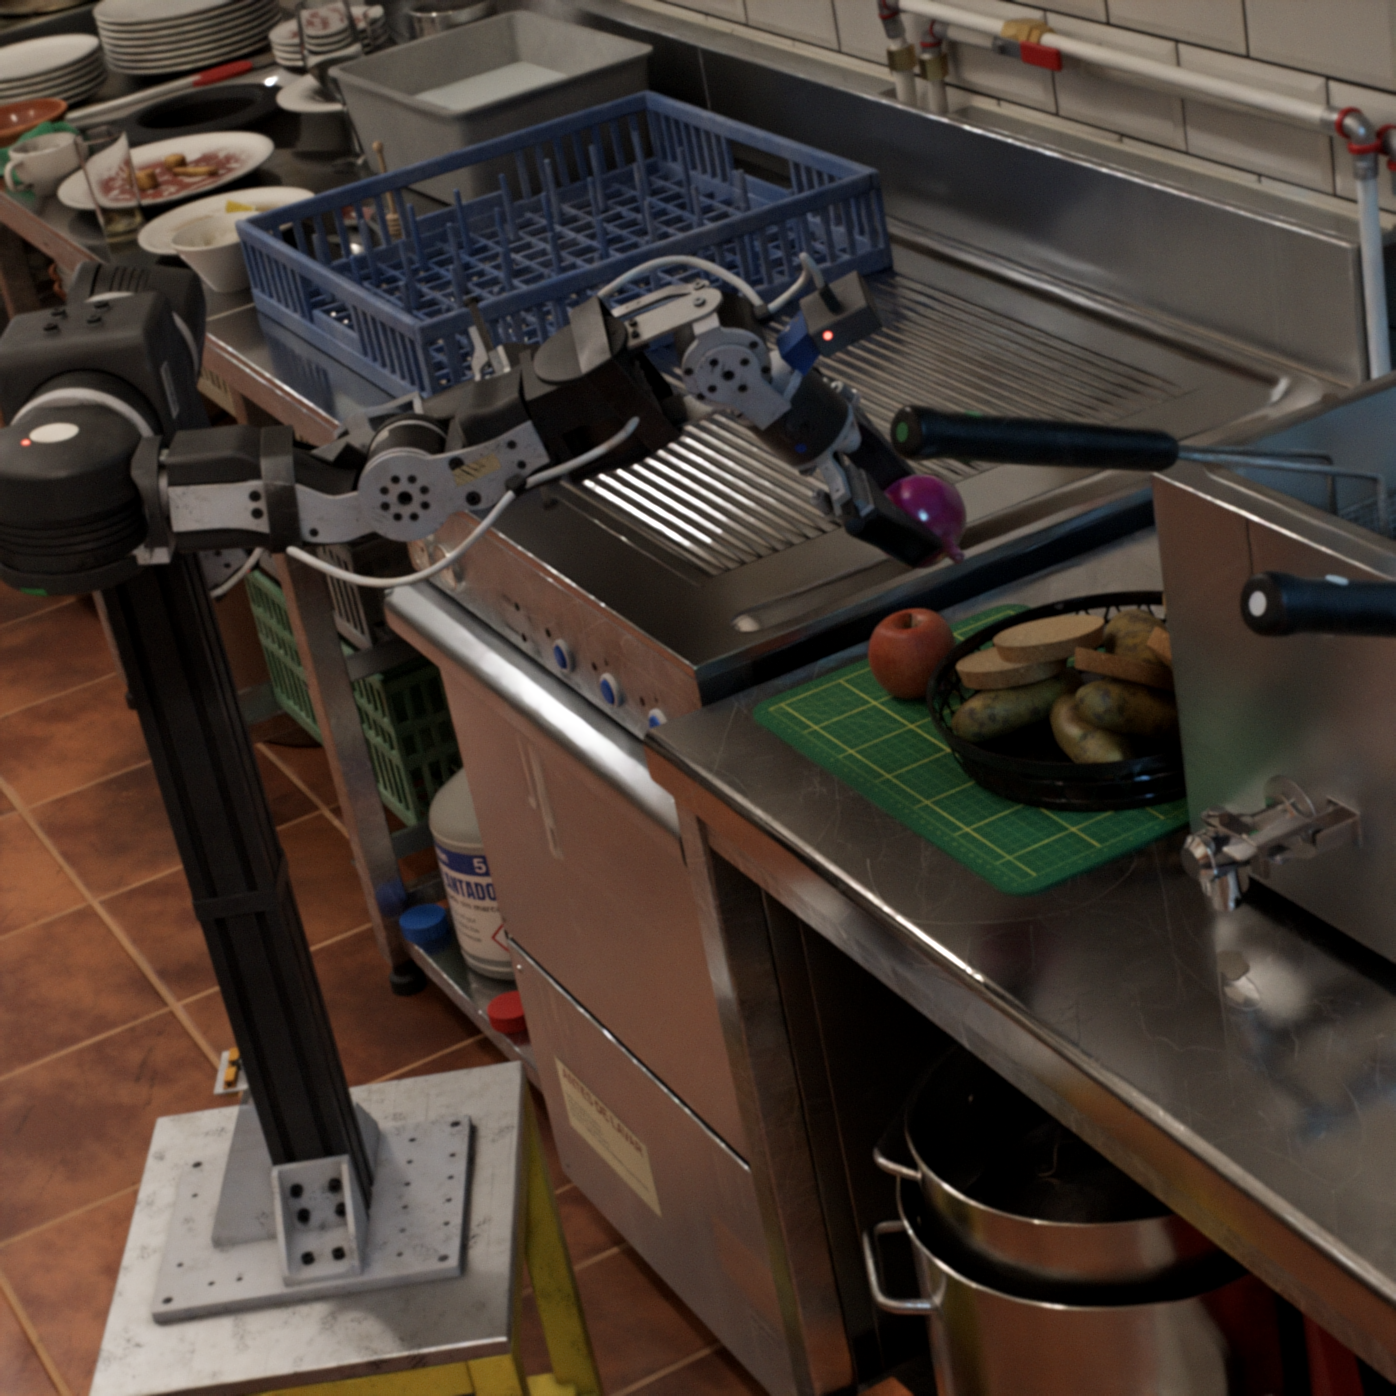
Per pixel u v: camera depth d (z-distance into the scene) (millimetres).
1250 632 1698
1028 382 2550
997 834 1920
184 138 3711
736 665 2189
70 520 1826
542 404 1811
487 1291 2204
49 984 3675
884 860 1921
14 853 4009
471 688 2557
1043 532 2281
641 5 3473
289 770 4088
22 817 4103
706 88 3299
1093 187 2658
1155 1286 2020
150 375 1943
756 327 1816
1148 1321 2014
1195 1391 2046
